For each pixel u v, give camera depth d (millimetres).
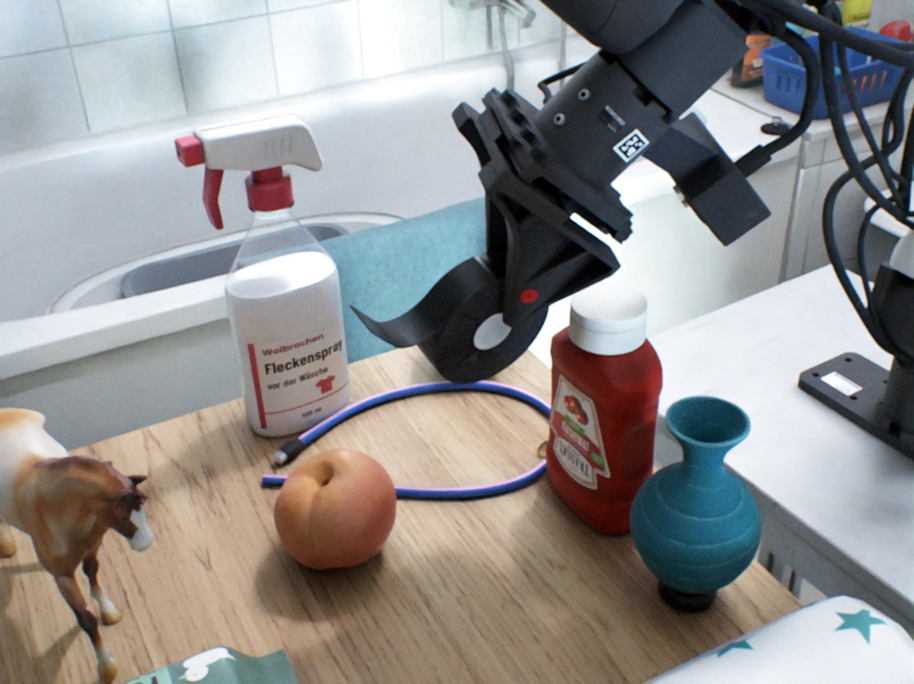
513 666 645
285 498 683
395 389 870
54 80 2119
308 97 2339
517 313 640
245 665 610
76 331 1575
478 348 657
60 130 2170
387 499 689
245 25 2239
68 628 684
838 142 661
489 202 637
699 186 603
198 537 747
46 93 2124
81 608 624
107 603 684
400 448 820
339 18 2326
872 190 723
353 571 715
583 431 706
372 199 2481
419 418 851
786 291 1066
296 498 677
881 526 789
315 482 692
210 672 592
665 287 2112
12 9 2026
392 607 687
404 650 658
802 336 999
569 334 684
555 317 2014
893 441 860
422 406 864
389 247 1744
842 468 844
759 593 687
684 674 548
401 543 735
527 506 761
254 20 2243
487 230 651
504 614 679
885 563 759
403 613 683
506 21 2519
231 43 2244
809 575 813
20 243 2144
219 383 1738
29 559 736
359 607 688
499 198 557
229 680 587
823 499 815
